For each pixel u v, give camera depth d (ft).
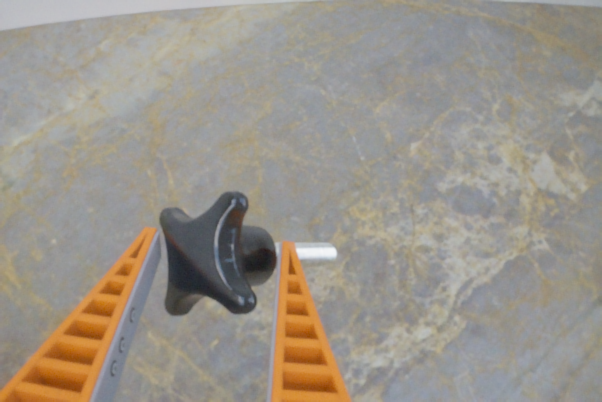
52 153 1.555
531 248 1.455
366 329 1.282
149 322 1.254
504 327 1.299
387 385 1.195
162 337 1.234
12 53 1.837
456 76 1.898
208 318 1.274
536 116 1.802
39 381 0.368
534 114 1.808
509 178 1.613
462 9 2.187
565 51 2.076
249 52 1.896
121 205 1.458
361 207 1.509
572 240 1.480
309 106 1.744
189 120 1.672
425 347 1.259
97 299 0.432
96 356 0.376
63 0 1.879
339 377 0.385
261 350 1.233
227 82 1.791
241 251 0.501
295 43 1.945
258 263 0.522
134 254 0.498
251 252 0.514
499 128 1.748
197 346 1.227
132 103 1.704
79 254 1.353
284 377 0.392
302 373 0.388
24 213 1.416
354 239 1.442
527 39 2.097
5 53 1.836
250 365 1.208
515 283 1.382
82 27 1.946
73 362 0.398
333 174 1.576
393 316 1.308
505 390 1.192
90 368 0.366
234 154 1.598
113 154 1.568
